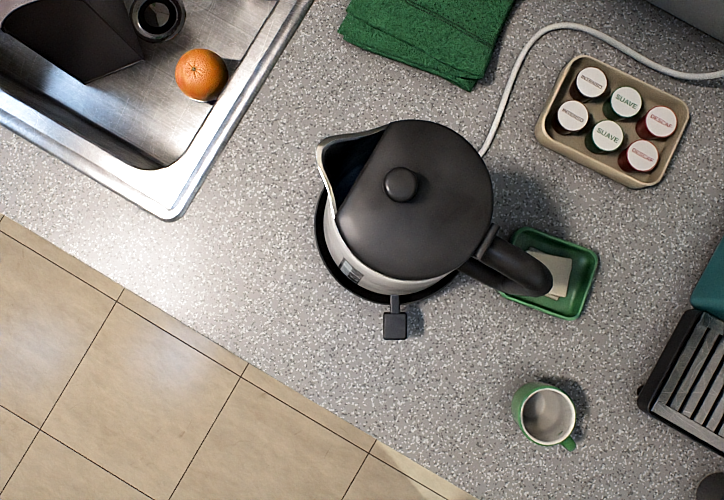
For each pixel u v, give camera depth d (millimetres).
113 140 712
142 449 1442
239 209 566
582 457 548
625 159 542
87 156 568
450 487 1432
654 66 564
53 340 1462
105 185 565
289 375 555
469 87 563
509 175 567
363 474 1435
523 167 567
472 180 344
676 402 514
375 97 573
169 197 565
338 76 575
